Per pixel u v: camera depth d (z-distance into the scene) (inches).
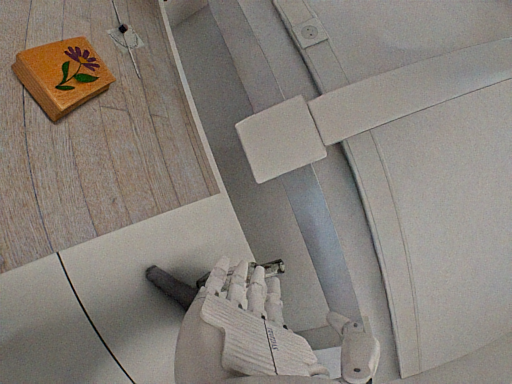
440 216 21.42
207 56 25.57
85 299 4.66
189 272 9.83
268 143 16.69
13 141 3.60
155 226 8.88
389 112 14.09
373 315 25.21
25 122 4.03
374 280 24.57
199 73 26.19
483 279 20.35
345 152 22.15
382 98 14.05
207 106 26.59
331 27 21.30
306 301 27.25
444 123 19.79
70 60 5.16
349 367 3.24
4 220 3.04
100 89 7.03
